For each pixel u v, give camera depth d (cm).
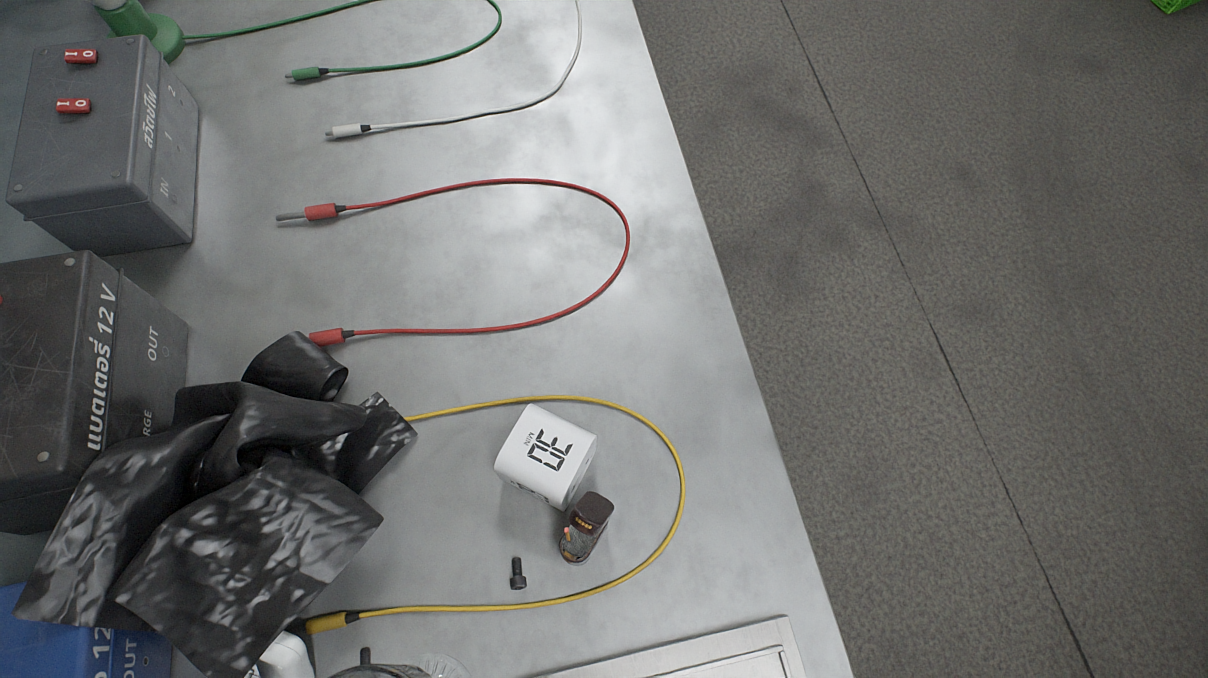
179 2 75.4
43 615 39.1
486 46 74.0
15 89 69.4
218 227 63.1
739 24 189.6
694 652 48.2
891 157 171.0
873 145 172.5
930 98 179.9
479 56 73.4
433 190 65.2
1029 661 122.3
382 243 62.9
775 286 153.9
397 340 58.8
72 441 41.8
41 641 39.7
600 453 55.1
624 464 54.8
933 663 121.7
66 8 74.5
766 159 169.4
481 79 72.0
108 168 54.1
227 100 69.6
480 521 52.5
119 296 49.2
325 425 49.5
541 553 51.7
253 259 61.8
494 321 59.9
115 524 41.9
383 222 63.9
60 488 43.1
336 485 47.1
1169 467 138.7
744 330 148.9
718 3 192.9
